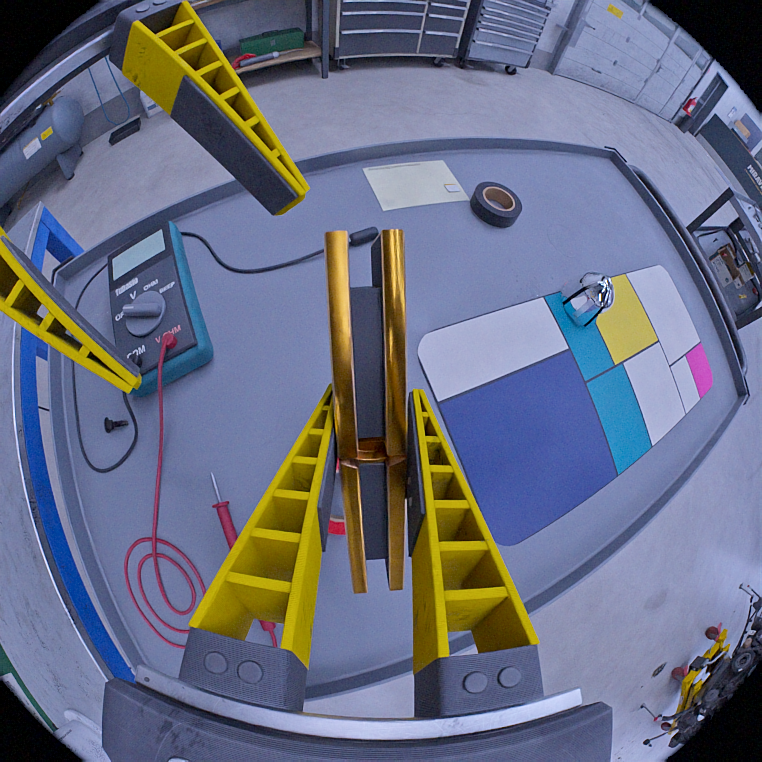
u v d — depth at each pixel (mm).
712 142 2575
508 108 1728
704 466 1179
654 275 350
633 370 307
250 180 82
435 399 281
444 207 336
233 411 267
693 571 1029
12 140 668
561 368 298
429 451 99
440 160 358
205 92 55
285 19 1297
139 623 208
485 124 1617
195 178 1346
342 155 327
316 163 326
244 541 63
